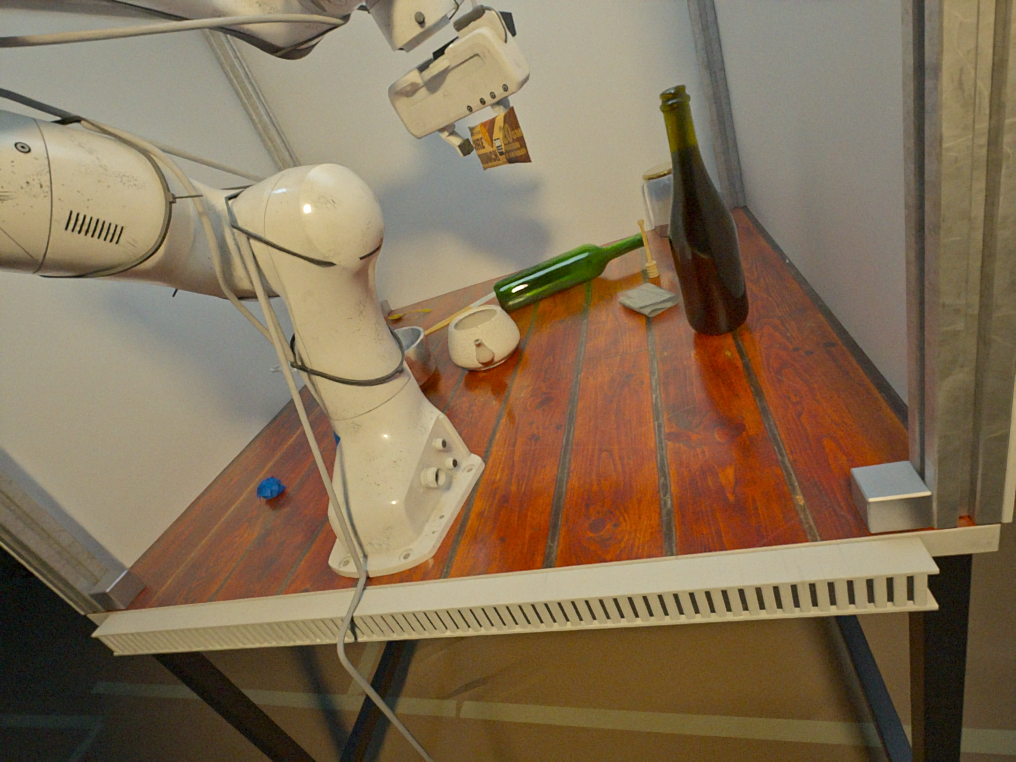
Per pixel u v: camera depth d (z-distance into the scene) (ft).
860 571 1.222
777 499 1.467
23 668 6.796
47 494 2.264
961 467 1.161
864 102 1.383
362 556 1.873
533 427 2.244
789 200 2.415
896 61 1.171
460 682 4.319
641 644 4.026
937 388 1.045
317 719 4.527
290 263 1.519
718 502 1.534
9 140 1.077
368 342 1.799
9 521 2.023
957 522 1.207
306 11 1.682
